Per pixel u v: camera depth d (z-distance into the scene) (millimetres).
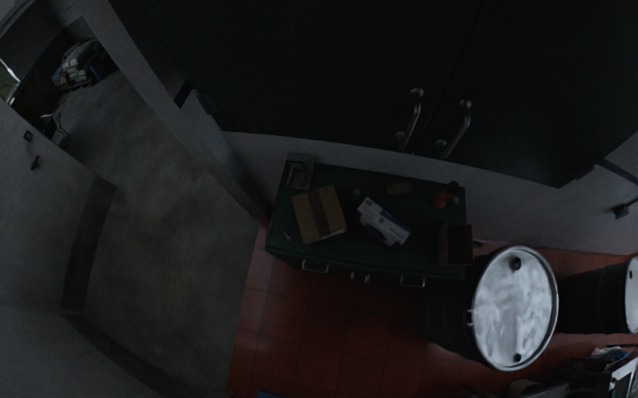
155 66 562
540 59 201
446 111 350
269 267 1842
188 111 779
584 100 210
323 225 917
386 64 298
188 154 2289
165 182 2183
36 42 2149
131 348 1566
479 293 919
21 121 876
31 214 1097
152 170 2252
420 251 957
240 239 1935
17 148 885
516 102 280
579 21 125
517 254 964
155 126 2493
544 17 151
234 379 1509
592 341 1234
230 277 1821
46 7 1954
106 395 801
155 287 1793
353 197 1027
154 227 2008
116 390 913
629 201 643
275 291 1770
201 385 1478
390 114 389
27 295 966
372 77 325
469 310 872
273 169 1288
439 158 473
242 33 283
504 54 222
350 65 313
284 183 1103
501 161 420
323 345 1604
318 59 313
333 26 259
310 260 1001
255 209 1726
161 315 1699
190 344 1612
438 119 372
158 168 2255
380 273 1021
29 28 1769
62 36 2843
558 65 193
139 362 1449
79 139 2623
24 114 2331
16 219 926
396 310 1670
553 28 155
